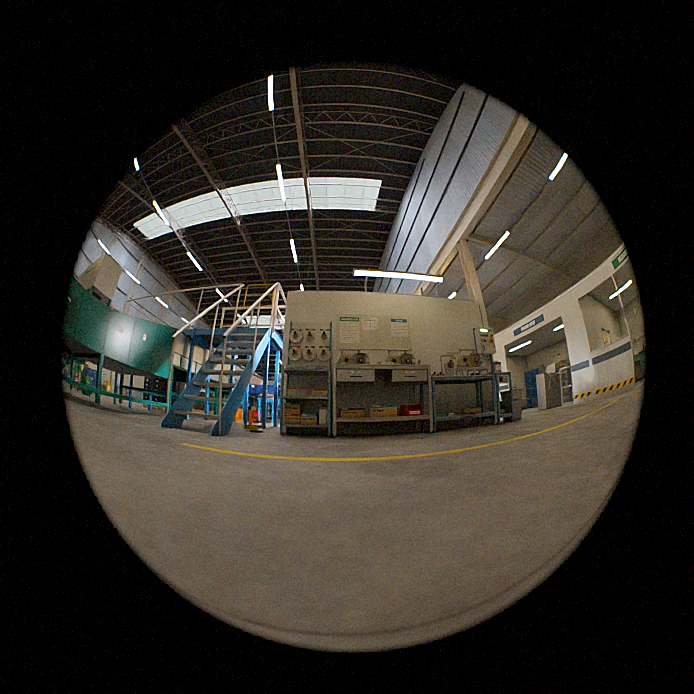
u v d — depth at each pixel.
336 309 3.796
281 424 2.916
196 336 4.175
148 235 11.376
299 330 3.623
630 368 1.823
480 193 4.524
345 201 12.396
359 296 3.883
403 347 3.715
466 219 5.524
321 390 3.184
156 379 6.387
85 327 1.222
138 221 9.133
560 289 7.366
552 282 7.804
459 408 3.348
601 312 3.735
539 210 4.413
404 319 3.830
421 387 3.500
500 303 10.658
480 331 3.655
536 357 9.421
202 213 11.399
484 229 6.029
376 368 2.983
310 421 3.050
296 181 10.305
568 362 7.153
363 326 3.745
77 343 1.132
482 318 4.000
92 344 1.405
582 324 3.540
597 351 3.048
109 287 1.638
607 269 2.306
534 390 9.017
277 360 4.969
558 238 5.180
